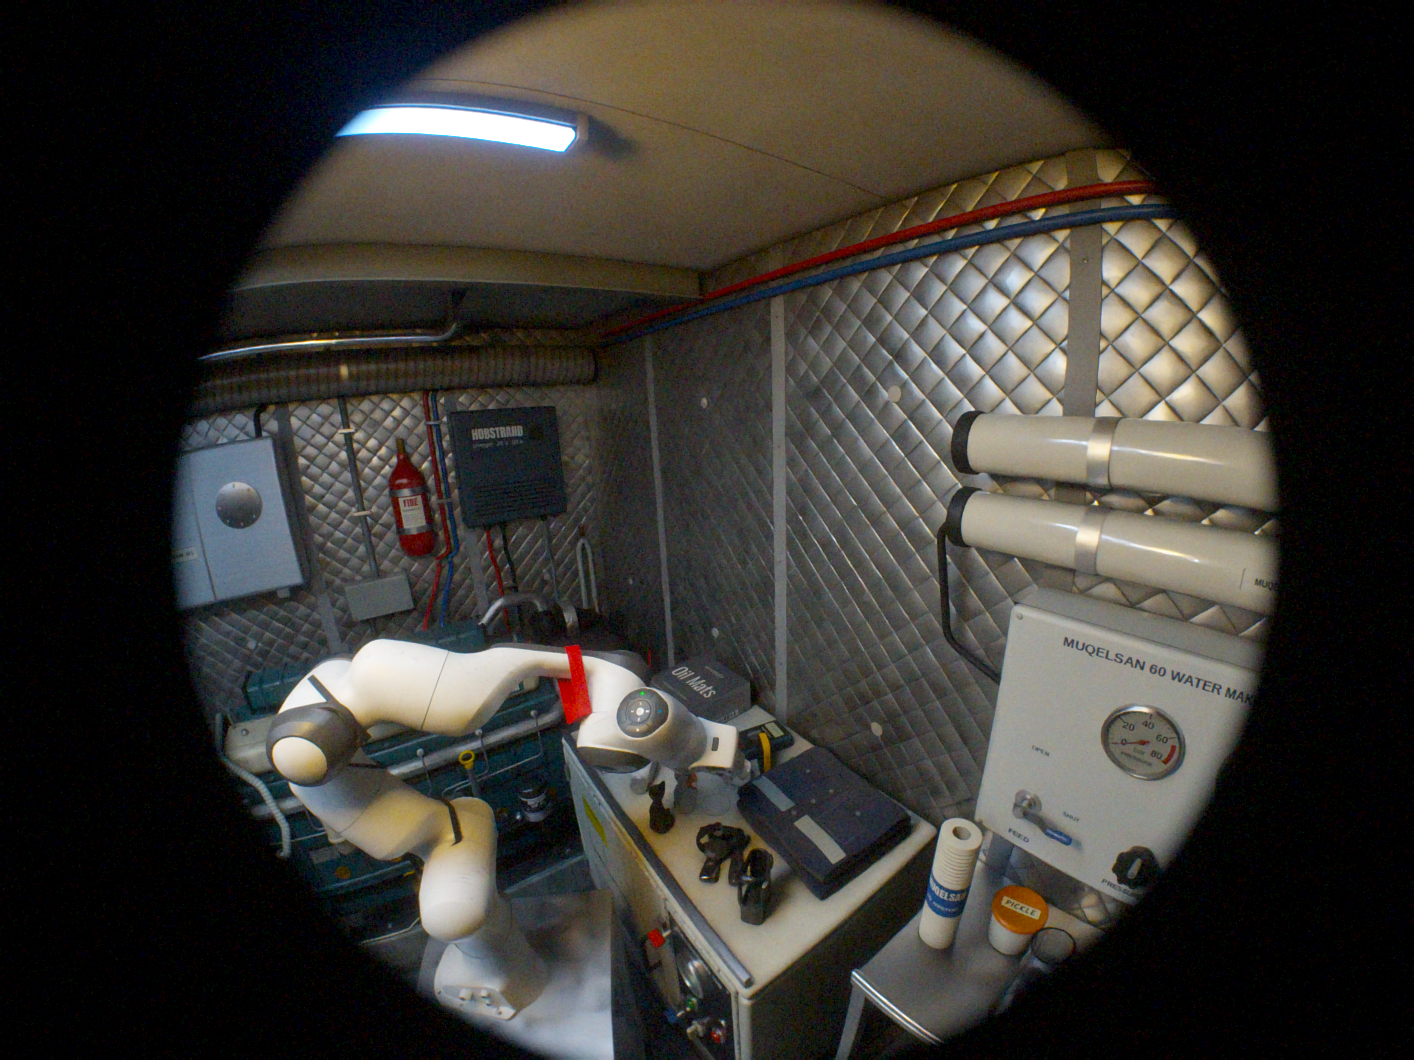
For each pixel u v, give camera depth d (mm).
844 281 908
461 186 645
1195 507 534
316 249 749
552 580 2151
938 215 731
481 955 678
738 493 1310
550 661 703
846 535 1027
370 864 1295
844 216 869
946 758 915
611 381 1832
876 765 1074
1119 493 608
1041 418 605
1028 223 609
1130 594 616
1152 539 508
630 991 1045
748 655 1416
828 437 1018
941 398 799
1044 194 582
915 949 718
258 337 1352
